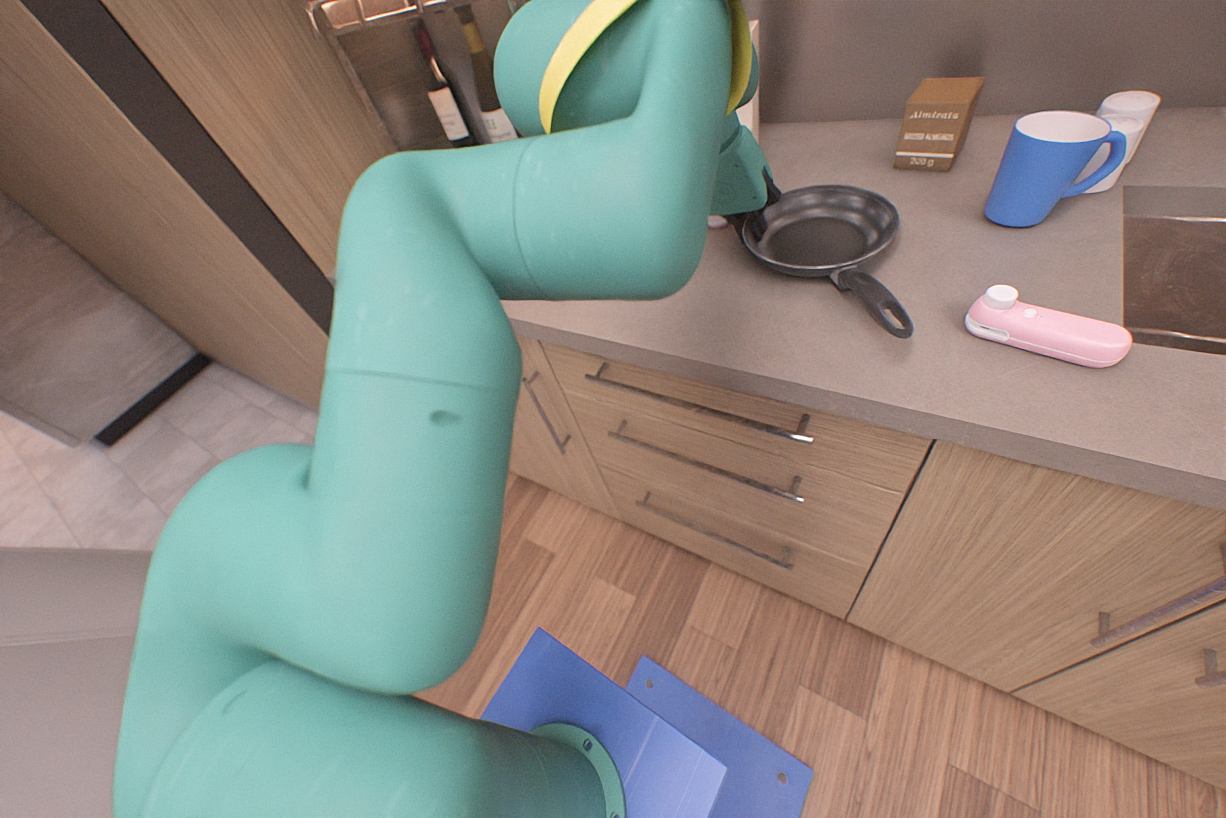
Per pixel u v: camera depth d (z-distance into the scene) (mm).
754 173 613
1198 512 447
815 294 645
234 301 1390
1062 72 717
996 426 469
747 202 650
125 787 199
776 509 862
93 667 1159
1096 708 810
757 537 995
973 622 805
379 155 1170
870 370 547
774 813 1001
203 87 871
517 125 304
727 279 712
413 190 217
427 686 190
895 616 941
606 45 250
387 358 178
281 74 964
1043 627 713
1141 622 539
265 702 212
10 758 928
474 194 234
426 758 190
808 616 1221
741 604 1280
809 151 875
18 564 1299
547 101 267
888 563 803
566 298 259
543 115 277
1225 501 405
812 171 831
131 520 2167
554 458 1284
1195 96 670
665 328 681
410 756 189
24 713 1004
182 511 209
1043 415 464
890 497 667
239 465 220
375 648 173
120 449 2561
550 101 263
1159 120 681
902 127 726
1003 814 924
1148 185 611
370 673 176
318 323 1151
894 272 632
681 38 217
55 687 1078
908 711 1055
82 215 1588
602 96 265
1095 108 728
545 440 1214
